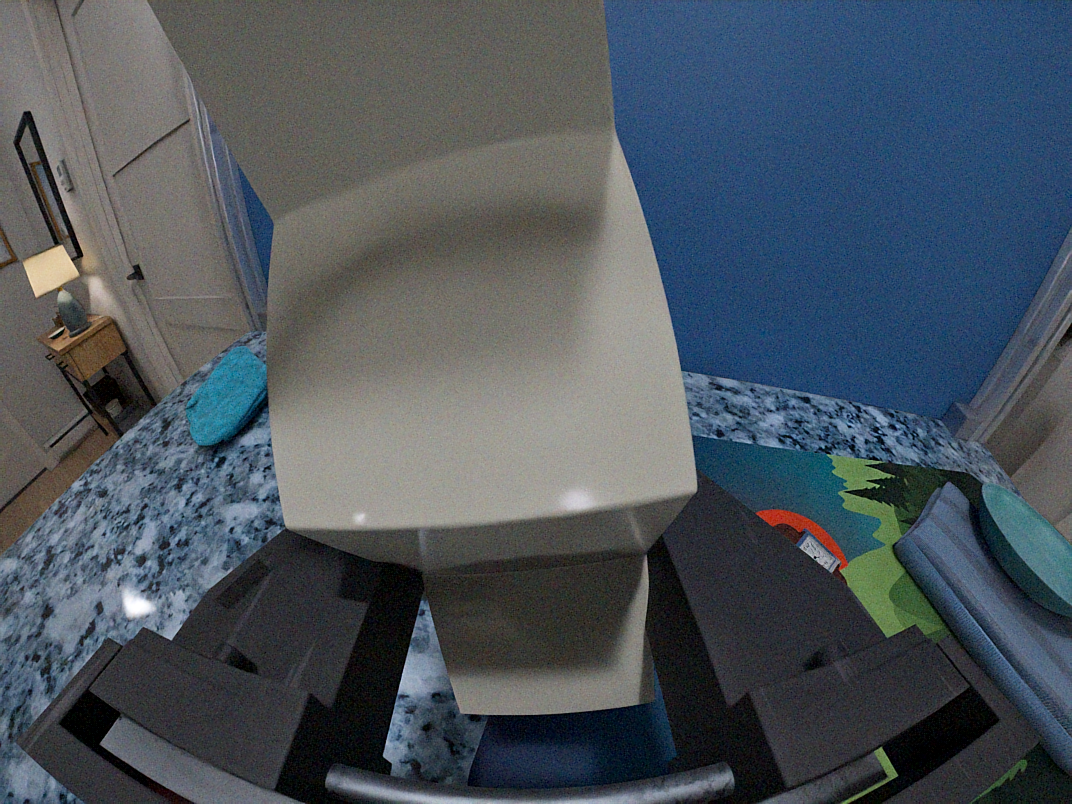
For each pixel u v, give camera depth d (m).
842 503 0.232
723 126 0.237
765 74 0.196
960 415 0.268
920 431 0.292
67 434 1.223
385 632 0.054
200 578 0.181
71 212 0.671
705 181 0.272
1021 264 0.167
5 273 0.757
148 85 0.429
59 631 0.106
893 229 0.225
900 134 0.173
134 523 0.202
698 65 0.211
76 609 0.124
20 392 0.926
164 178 0.598
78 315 0.825
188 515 0.222
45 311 1.040
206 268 0.757
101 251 0.750
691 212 0.293
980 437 0.259
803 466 0.270
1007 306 0.196
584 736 0.131
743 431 0.314
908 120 0.163
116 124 0.500
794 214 0.260
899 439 0.286
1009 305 0.194
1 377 0.807
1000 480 0.209
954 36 0.100
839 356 0.320
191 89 0.258
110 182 0.624
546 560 0.062
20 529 0.763
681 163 0.269
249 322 0.489
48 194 0.623
